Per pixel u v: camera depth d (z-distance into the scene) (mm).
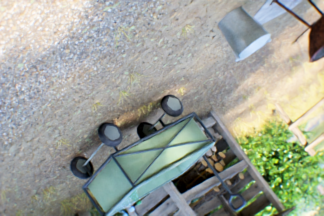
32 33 3234
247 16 4934
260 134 11047
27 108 4061
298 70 9100
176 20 4351
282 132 11143
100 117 5182
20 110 4008
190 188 7388
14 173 5034
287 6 5793
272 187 9993
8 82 3555
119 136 5352
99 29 3714
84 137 5380
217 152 7742
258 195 9799
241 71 6897
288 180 10556
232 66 6469
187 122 5732
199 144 5703
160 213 6707
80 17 3428
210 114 7677
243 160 7550
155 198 6705
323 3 6567
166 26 4341
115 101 5066
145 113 5691
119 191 5368
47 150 5056
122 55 4294
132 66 4599
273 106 10023
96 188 5541
